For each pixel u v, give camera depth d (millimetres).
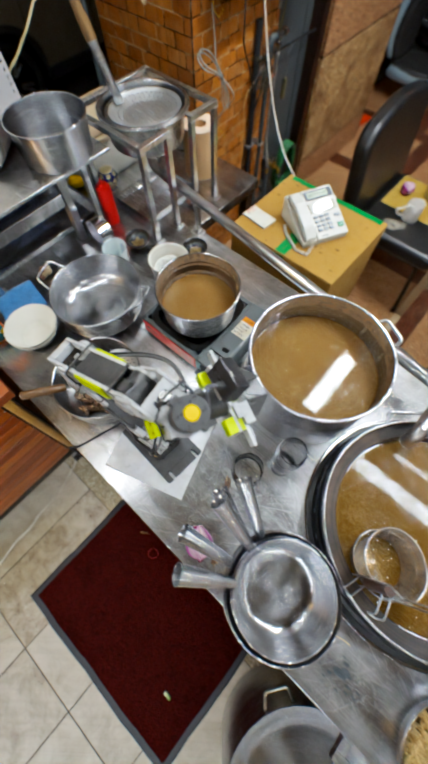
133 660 1447
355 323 985
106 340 1088
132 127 1097
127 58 1610
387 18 2231
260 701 1139
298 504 944
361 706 760
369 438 954
